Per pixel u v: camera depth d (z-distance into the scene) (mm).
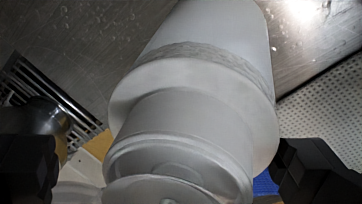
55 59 375
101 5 309
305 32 276
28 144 74
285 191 90
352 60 274
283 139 92
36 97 1144
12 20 350
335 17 260
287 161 91
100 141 1943
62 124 1149
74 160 1962
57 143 1022
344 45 275
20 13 340
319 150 88
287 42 287
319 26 269
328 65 292
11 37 368
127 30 321
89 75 379
